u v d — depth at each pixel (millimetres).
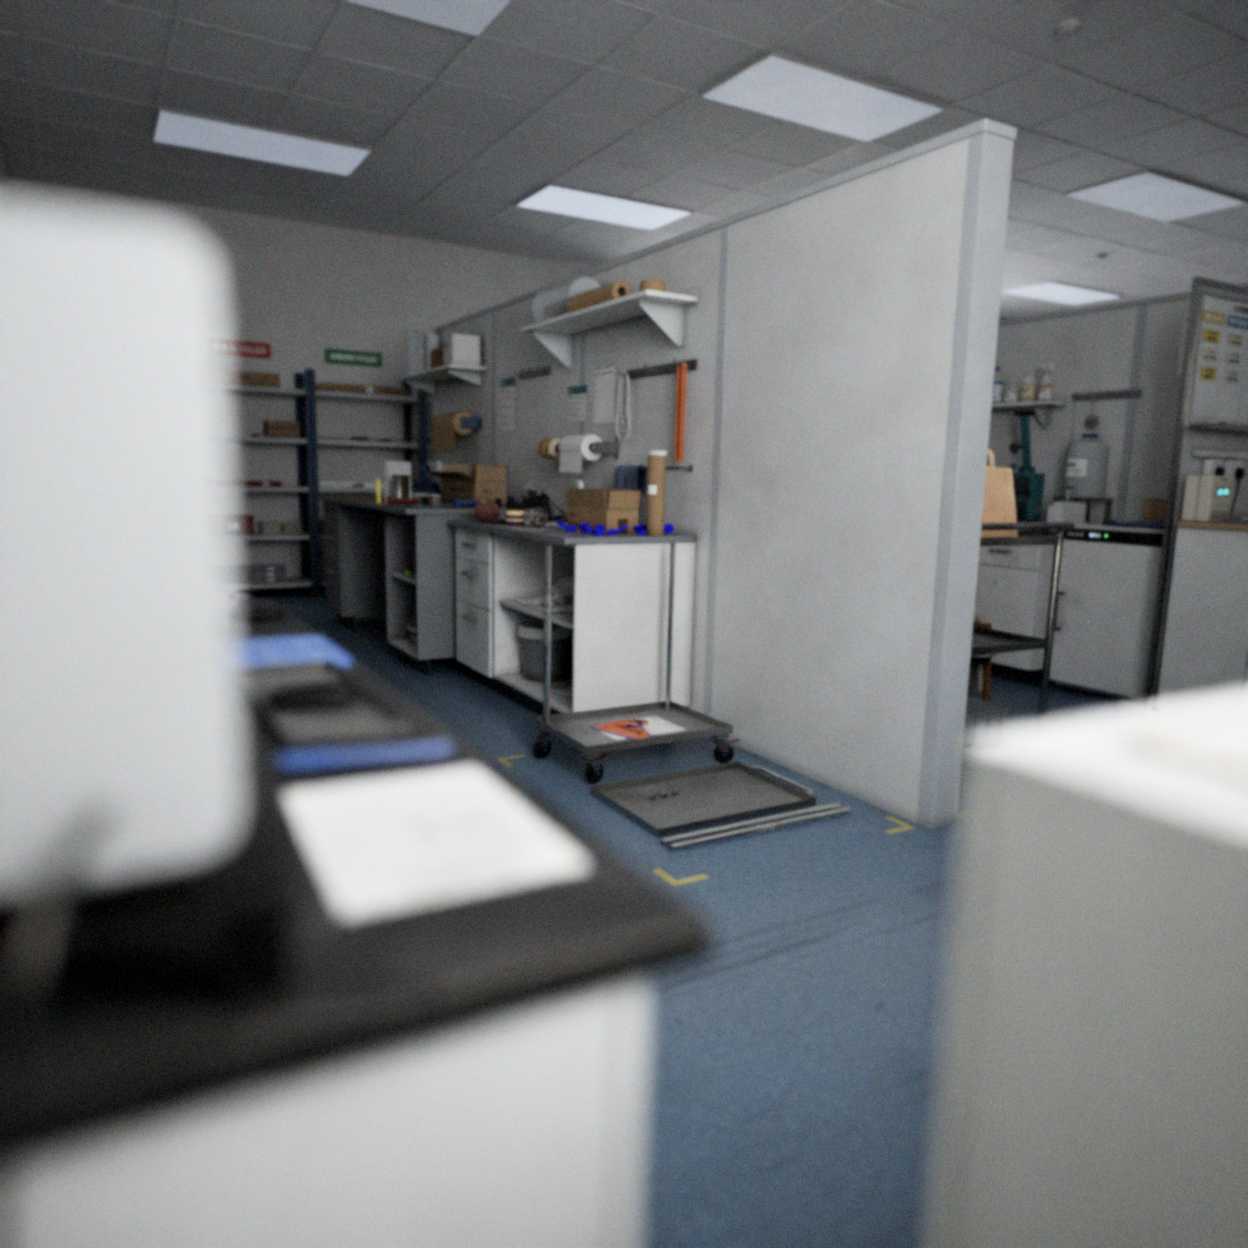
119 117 5333
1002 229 2574
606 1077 502
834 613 3105
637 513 3847
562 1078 487
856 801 3037
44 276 340
